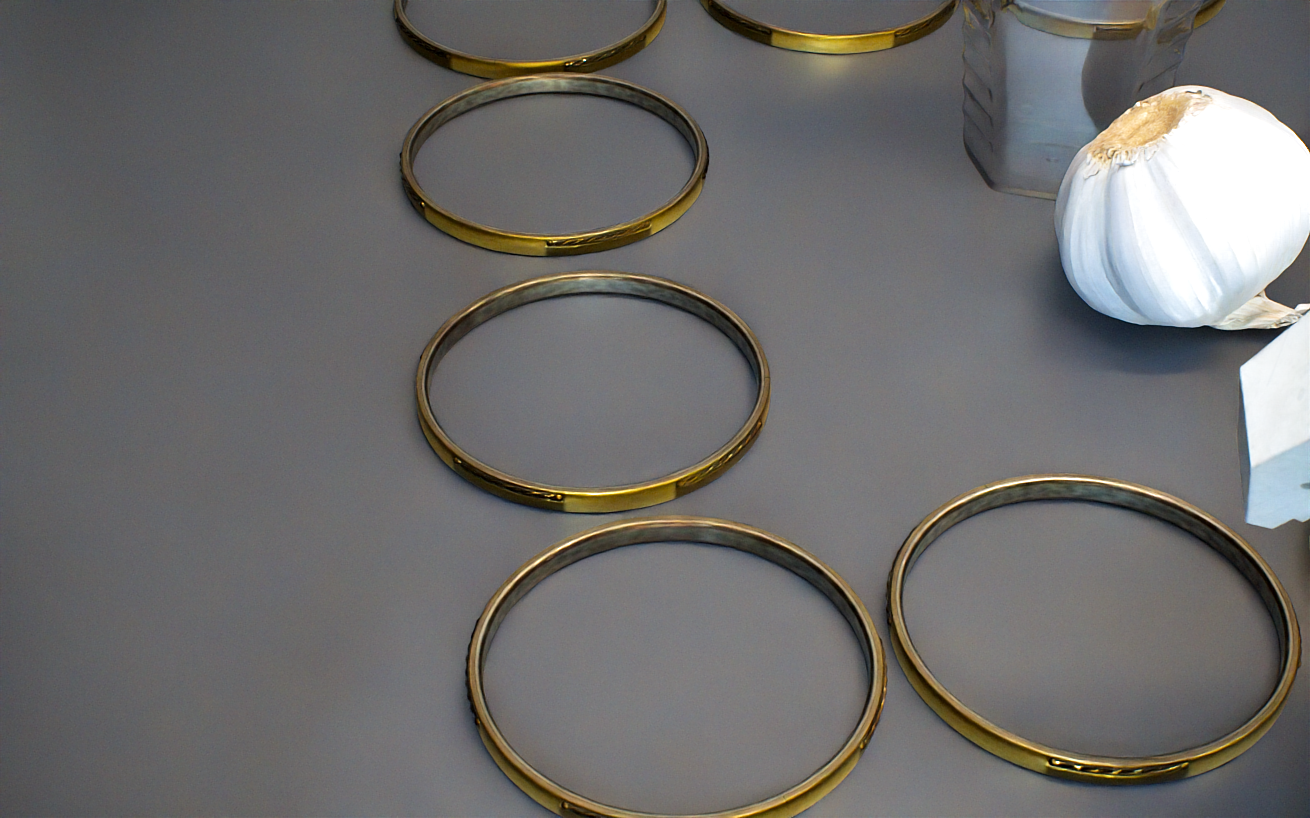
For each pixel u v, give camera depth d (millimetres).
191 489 360
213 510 356
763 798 306
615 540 347
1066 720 319
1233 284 373
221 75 473
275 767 311
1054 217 401
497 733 310
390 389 382
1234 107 377
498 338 395
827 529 353
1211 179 366
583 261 415
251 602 338
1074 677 326
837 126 457
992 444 371
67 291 406
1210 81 473
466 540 350
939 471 365
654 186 437
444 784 308
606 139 452
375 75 473
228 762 311
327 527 353
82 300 404
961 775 310
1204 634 334
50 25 491
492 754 311
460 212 429
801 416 377
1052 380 386
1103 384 385
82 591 340
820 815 304
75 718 318
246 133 453
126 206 430
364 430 373
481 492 360
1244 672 327
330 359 390
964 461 367
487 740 310
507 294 399
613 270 413
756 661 328
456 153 447
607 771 310
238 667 327
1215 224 365
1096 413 378
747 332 389
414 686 324
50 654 329
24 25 491
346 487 361
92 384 383
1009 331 398
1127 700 322
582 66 472
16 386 383
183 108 461
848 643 332
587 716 319
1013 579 344
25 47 483
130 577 343
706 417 377
